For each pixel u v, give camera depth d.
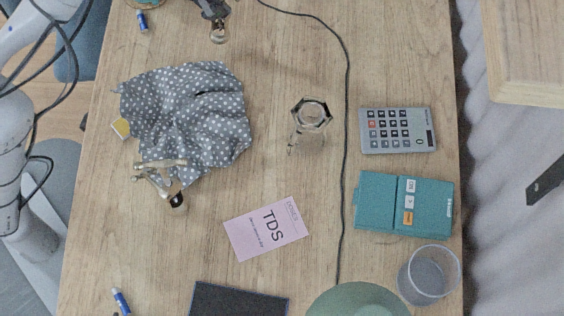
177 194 1.053
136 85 1.111
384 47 1.186
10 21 0.785
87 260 1.024
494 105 0.997
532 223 0.806
